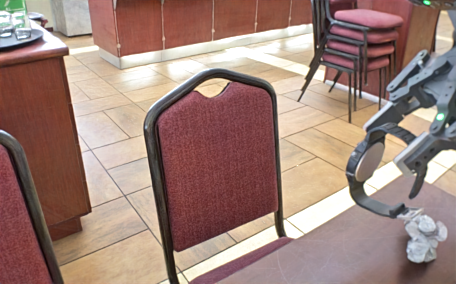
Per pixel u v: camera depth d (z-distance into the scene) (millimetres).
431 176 1946
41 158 1422
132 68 4098
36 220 759
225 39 4679
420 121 2602
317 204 1796
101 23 4098
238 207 924
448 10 264
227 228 922
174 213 843
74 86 3588
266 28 4870
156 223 1712
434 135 256
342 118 2694
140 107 3034
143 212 1789
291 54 4395
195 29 4284
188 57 4448
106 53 4350
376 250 552
